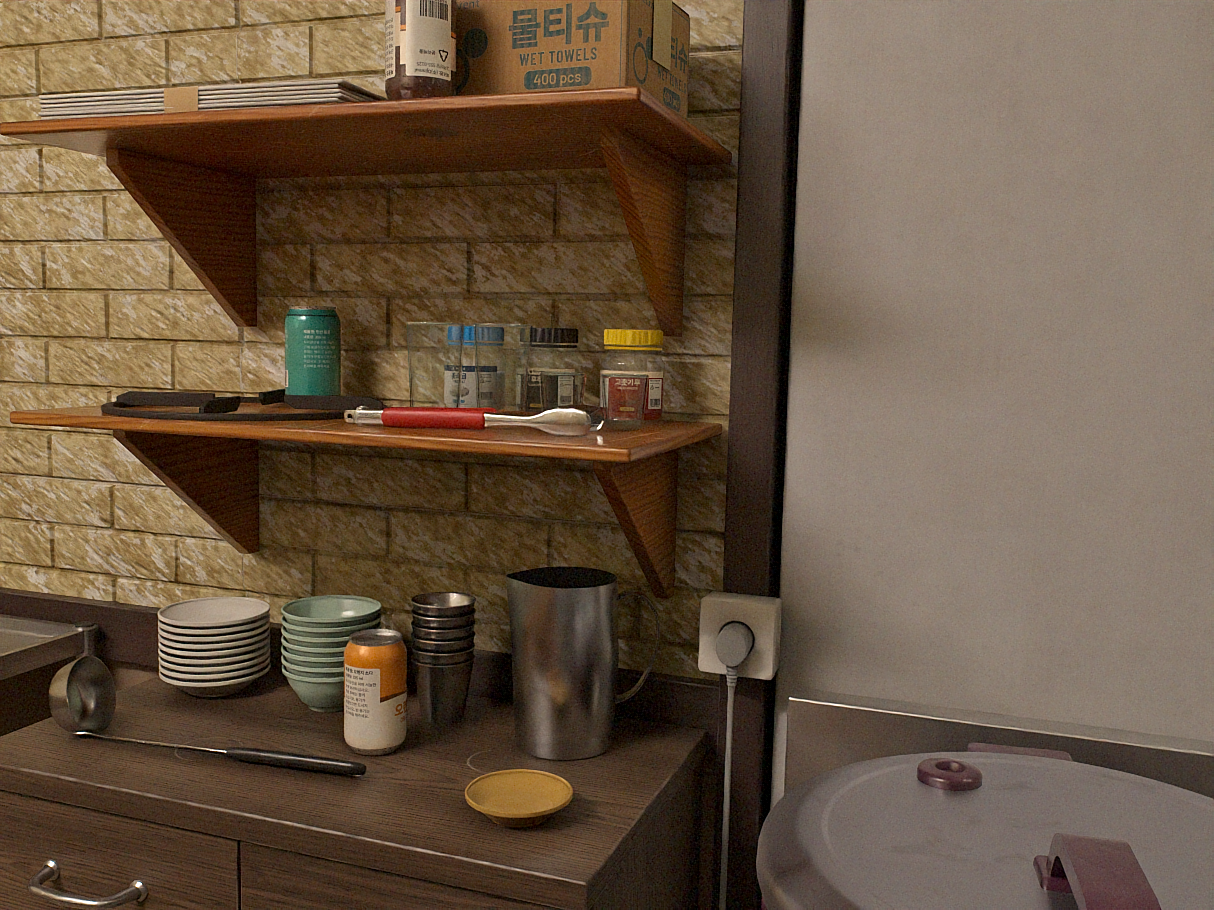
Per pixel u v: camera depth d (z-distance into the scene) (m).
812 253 1.191
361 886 0.978
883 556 1.196
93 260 1.525
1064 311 1.111
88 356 1.544
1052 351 1.119
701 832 1.296
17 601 1.606
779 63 1.161
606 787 1.085
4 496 1.622
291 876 1.003
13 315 1.584
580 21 1.016
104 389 1.549
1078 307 1.107
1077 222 1.100
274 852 1.007
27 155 1.548
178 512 1.516
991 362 1.140
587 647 1.138
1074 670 1.140
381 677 1.136
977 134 1.124
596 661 1.145
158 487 1.533
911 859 0.761
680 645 1.292
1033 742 1.106
